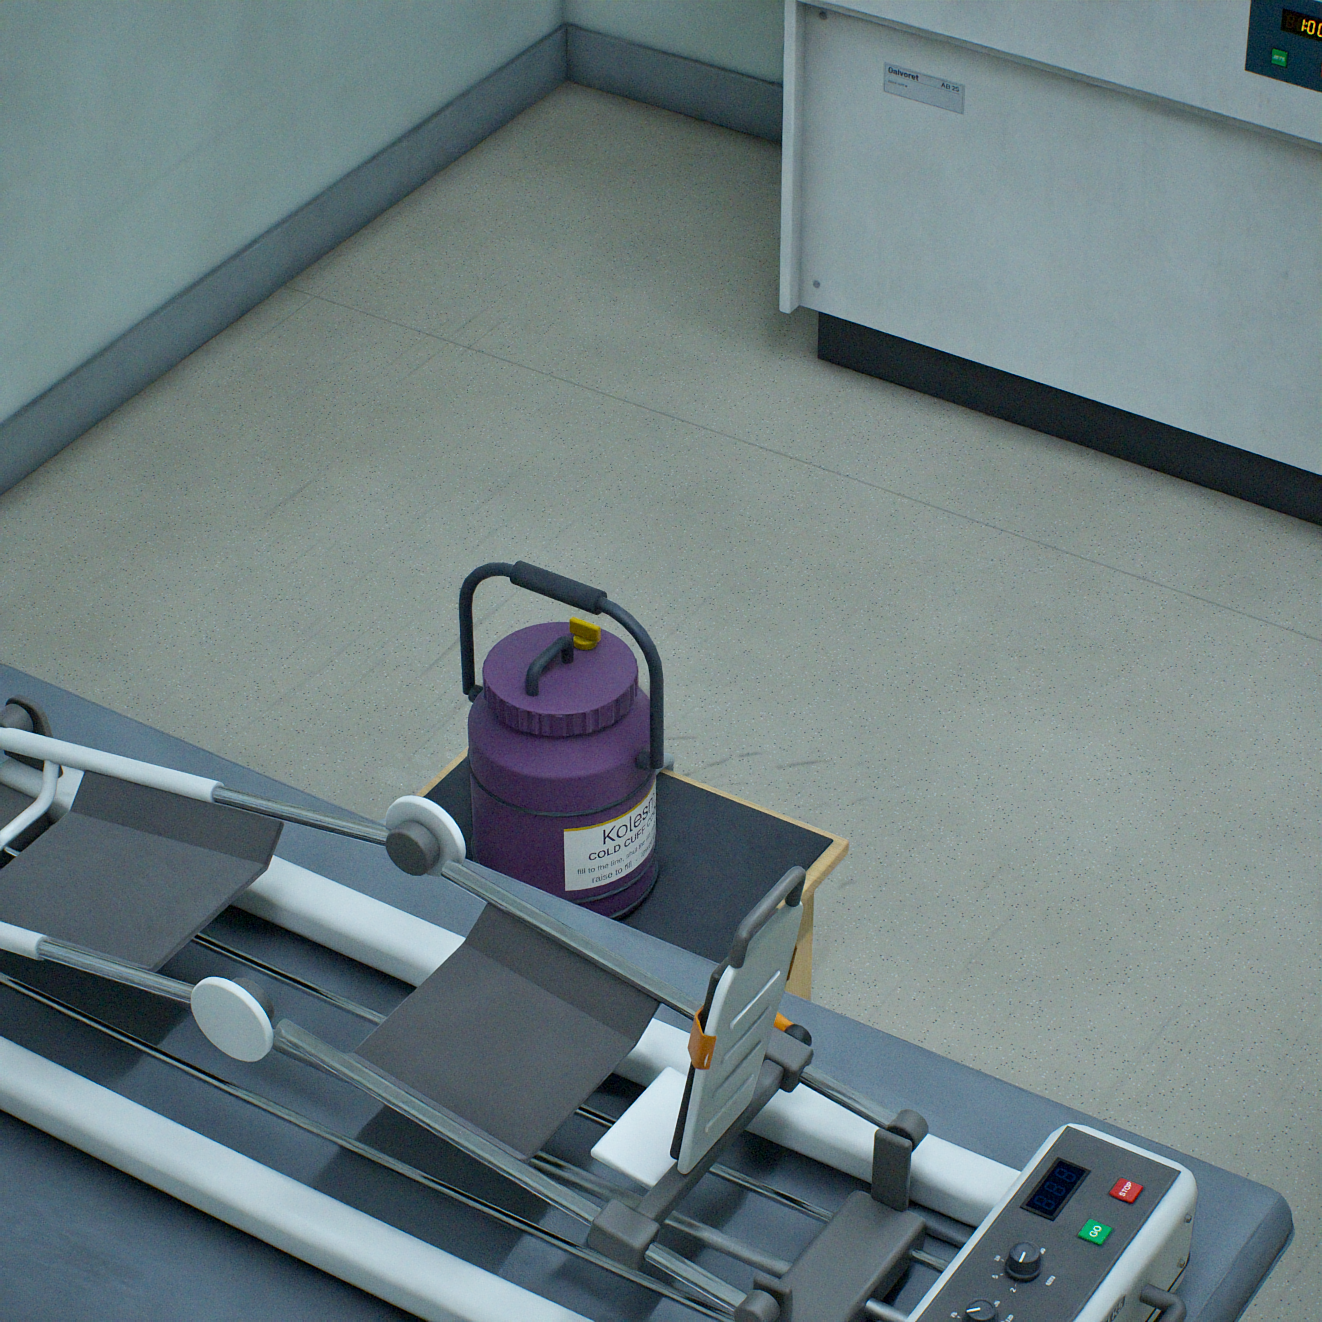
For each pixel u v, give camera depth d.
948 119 4.240
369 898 2.738
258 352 4.626
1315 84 3.888
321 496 4.360
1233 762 3.940
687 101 5.121
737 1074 2.370
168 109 4.419
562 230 4.873
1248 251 4.104
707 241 4.849
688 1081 2.331
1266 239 4.081
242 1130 2.606
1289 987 3.643
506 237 4.859
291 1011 2.711
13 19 4.091
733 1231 2.527
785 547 4.271
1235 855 3.812
